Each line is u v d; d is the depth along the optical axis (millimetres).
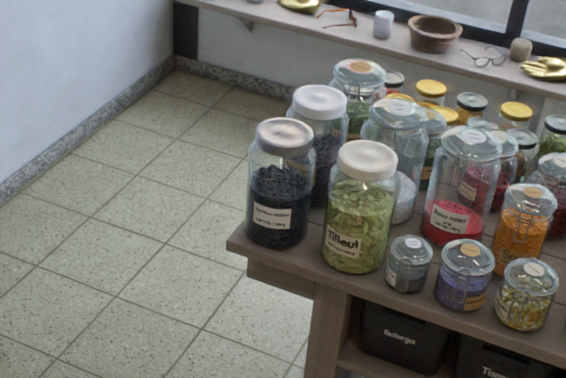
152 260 2848
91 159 3304
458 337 1917
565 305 1659
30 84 3007
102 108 3484
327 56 3605
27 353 2473
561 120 2016
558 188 1752
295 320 2666
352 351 1857
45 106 3129
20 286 2699
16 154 3053
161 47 3806
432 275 1701
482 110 2050
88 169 3248
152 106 3666
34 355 2469
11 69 2886
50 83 3115
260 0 3504
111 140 3424
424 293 1655
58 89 3173
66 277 2748
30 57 2962
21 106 2997
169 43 3864
